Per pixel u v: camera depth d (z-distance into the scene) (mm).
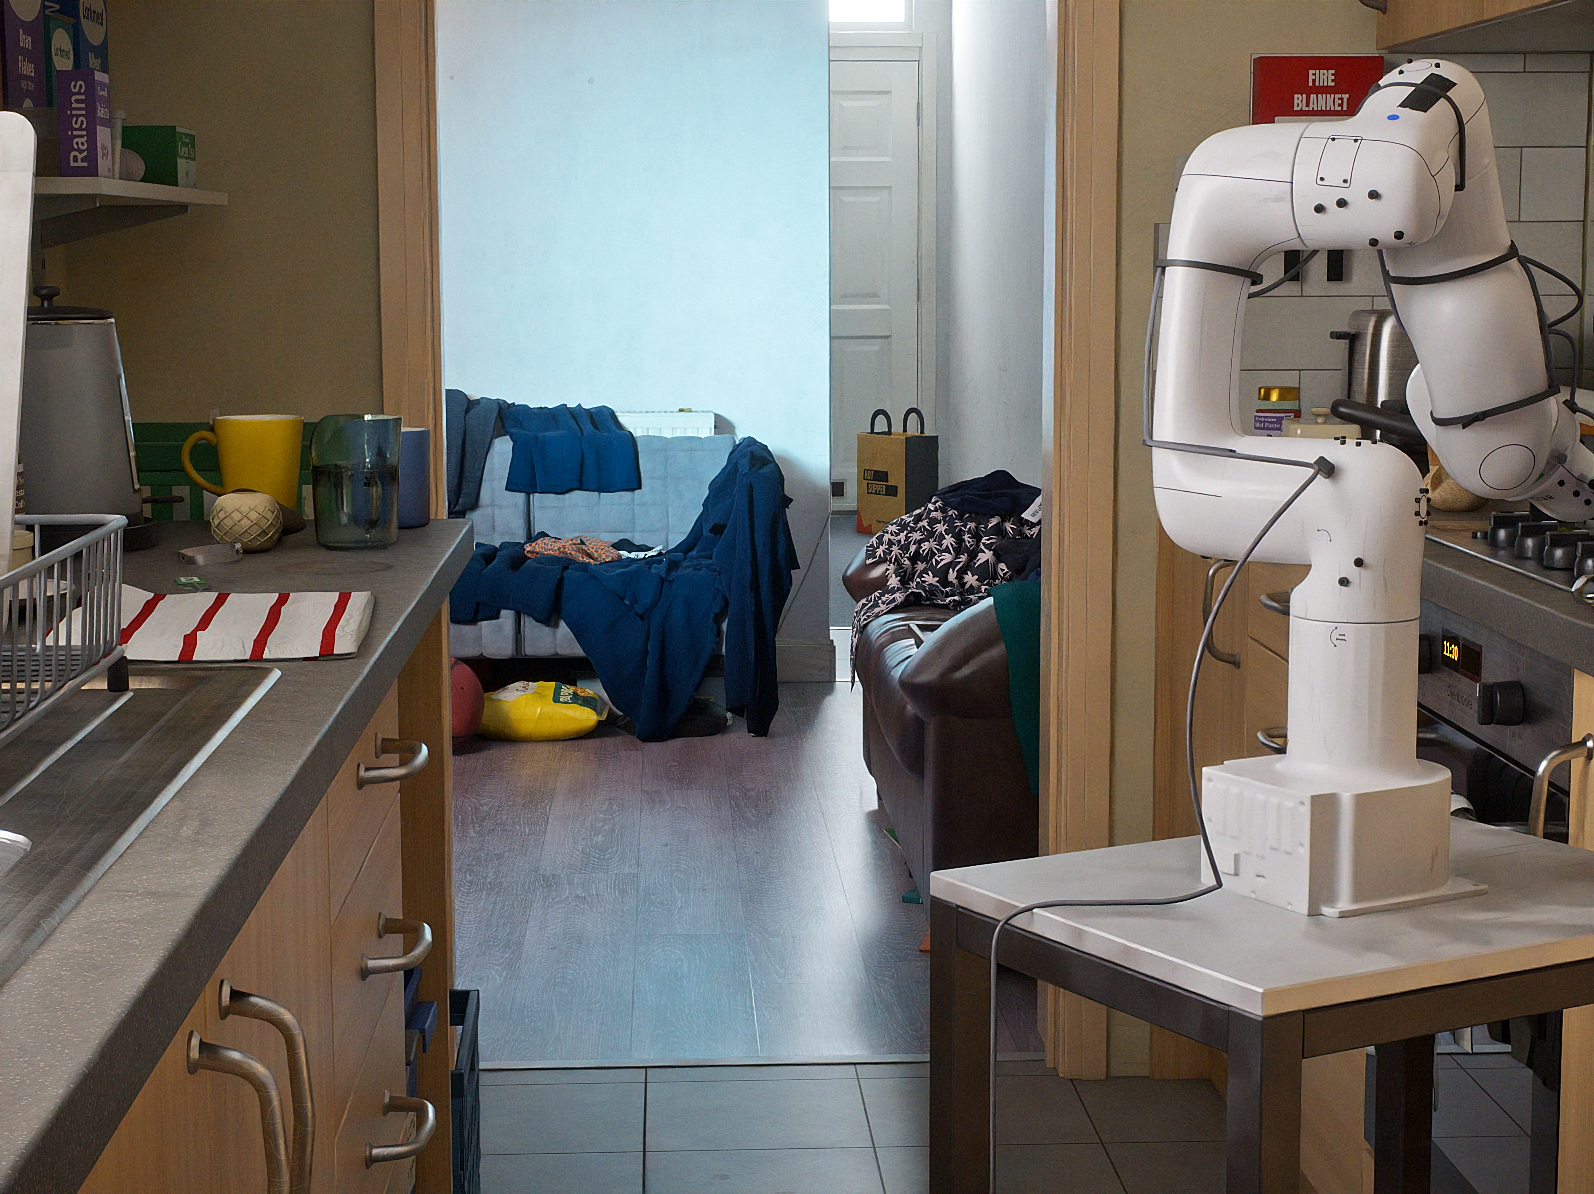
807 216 7434
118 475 2539
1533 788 2127
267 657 1862
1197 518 1741
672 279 7437
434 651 2843
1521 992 1611
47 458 2497
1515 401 1813
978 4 10943
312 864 1785
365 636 1982
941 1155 1806
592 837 5592
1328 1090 2980
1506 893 1733
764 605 6638
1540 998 1620
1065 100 3827
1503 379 1802
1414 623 1712
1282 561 1740
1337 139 1710
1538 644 2148
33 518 1761
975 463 11184
